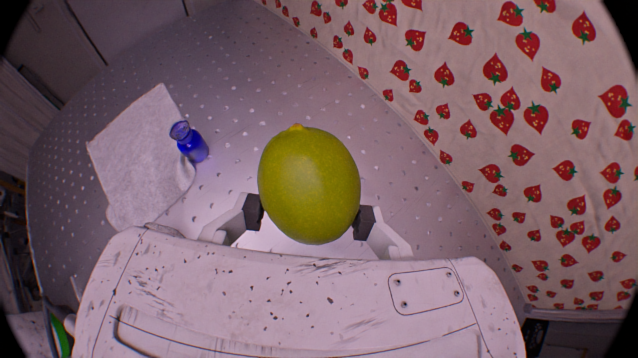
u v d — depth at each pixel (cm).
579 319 17.2
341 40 51.6
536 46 15.9
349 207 10.0
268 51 56.4
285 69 54.4
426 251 42.7
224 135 45.6
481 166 39.7
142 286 5.6
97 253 31.8
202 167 42.6
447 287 7.2
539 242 31.4
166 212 38.6
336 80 55.1
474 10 21.0
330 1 43.7
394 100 51.6
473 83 30.8
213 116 46.9
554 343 78.6
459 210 47.1
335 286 7.2
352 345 5.4
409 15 31.8
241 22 61.0
